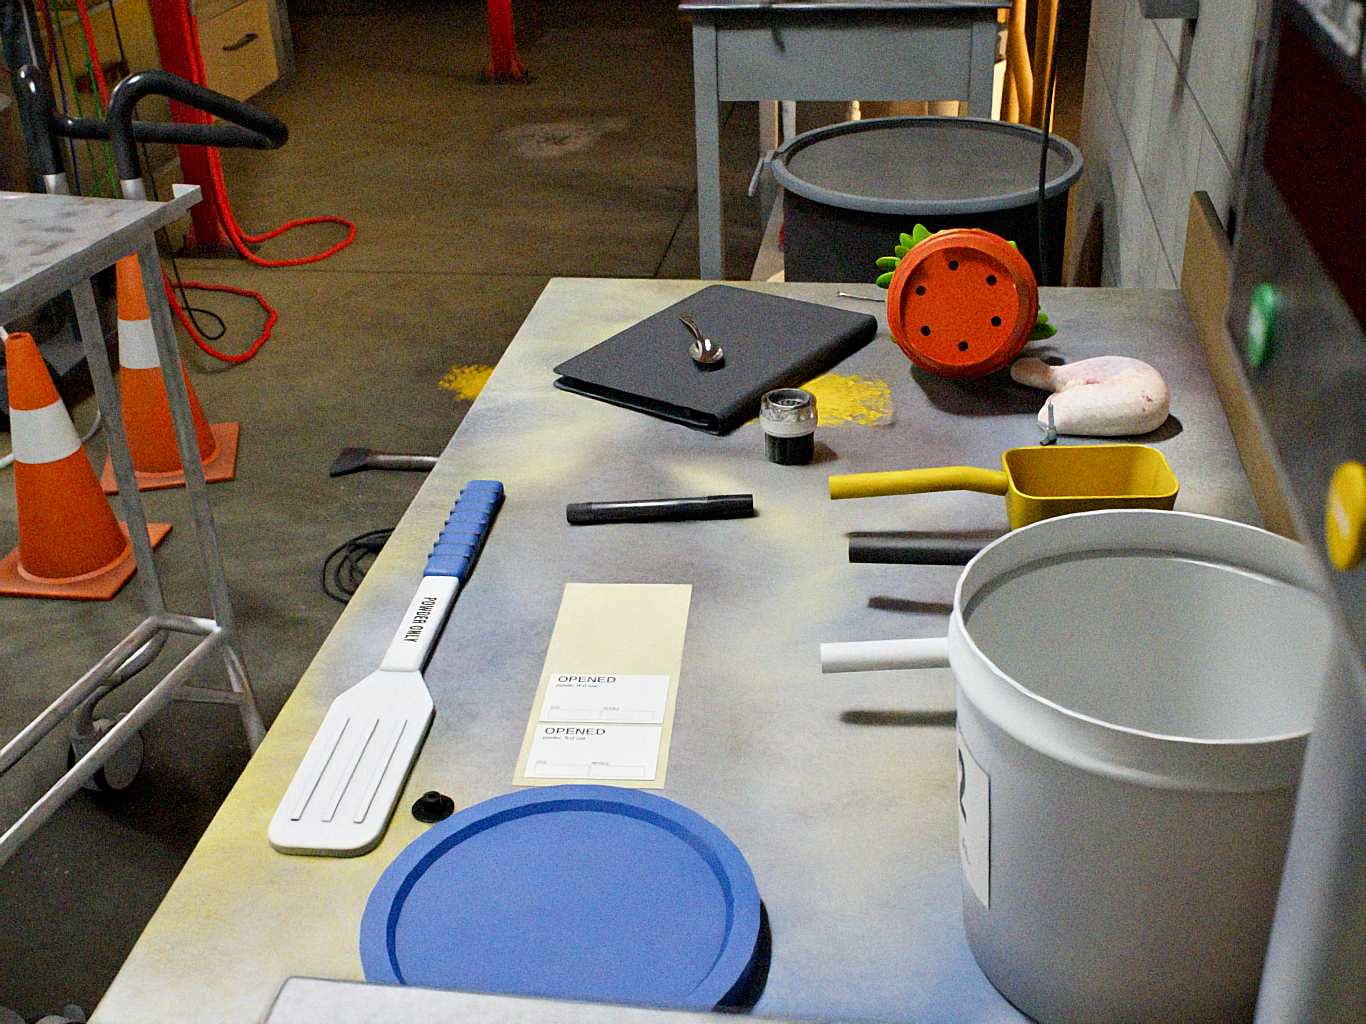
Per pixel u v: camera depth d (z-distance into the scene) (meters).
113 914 2.117
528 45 6.739
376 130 5.611
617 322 1.516
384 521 3.055
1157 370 1.370
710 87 2.941
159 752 2.430
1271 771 0.614
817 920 0.796
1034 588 0.774
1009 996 0.738
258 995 0.766
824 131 2.691
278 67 6.200
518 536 1.155
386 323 3.970
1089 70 2.876
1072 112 5.462
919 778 0.892
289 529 3.041
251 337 3.922
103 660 2.162
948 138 2.660
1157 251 1.937
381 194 4.934
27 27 3.190
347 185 5.033
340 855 0.850
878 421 1.302
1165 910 0.658
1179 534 0.768
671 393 1.320
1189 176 1.721
